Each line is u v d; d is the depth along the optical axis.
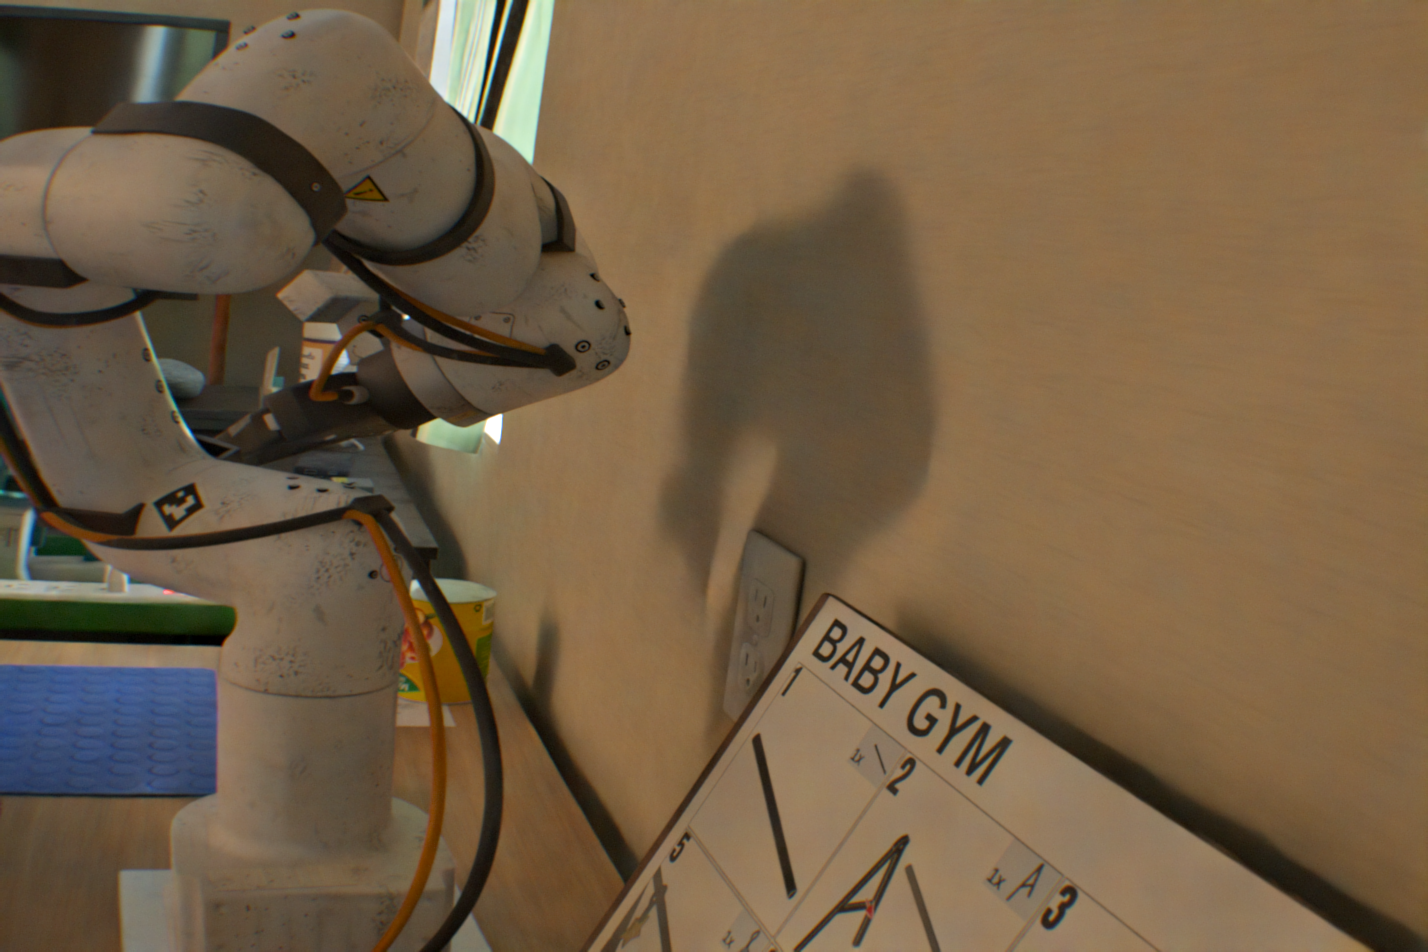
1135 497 0.435
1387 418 0.336
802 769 0.518
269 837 0.672
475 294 0.698
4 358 0.636
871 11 0.644
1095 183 0.464
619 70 1.100
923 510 0.569
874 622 0.539
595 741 1.035
